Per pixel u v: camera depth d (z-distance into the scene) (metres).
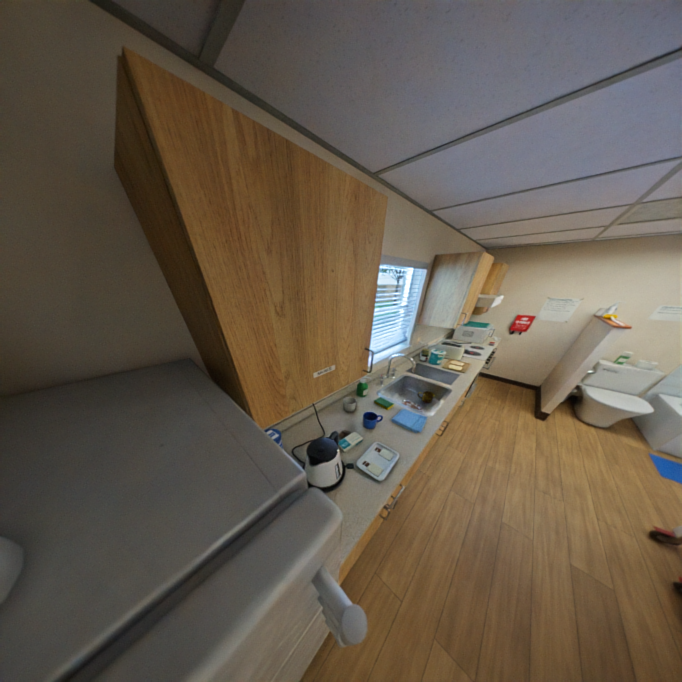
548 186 0.877
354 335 0.635
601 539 1.168
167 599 0.147
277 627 0.179
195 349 0.608
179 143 0.226
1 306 0.356
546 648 0.817
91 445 0.267
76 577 0.148
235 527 0.180
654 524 1.244
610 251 1.933
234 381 0.436
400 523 1.236
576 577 1.016
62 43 0.305
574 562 1.070
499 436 1.946
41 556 0.159
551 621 0.882
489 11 0.317
